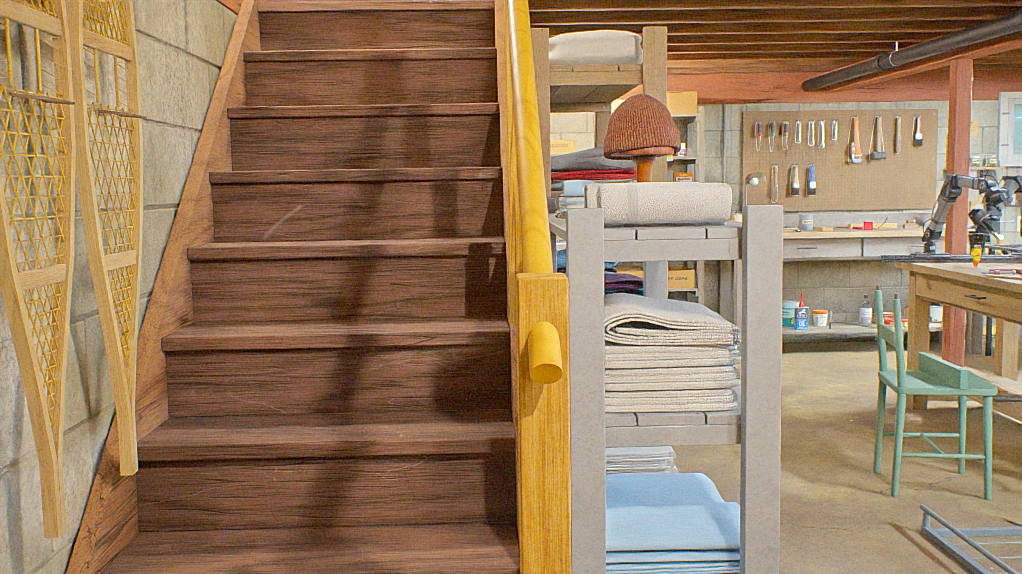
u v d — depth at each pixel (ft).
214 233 8.994
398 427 7.153
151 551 6.516
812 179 24.909
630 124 7.732
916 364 17.984
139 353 7.229
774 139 24.929
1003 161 25.089
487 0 11.032
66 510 6.093
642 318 6.001
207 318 8.300
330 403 7.626
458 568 6.143
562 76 9.436
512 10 6.448
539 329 4.456
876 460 14.256
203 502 6.888
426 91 10.442
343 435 6.951
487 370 7.639
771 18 16.550
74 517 6.209
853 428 16.829
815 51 20.703
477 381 7.645
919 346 17.951
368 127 9.702
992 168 24.734
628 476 7.680
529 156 5.343
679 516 6.430
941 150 25.183
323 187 8.984
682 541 6.226
